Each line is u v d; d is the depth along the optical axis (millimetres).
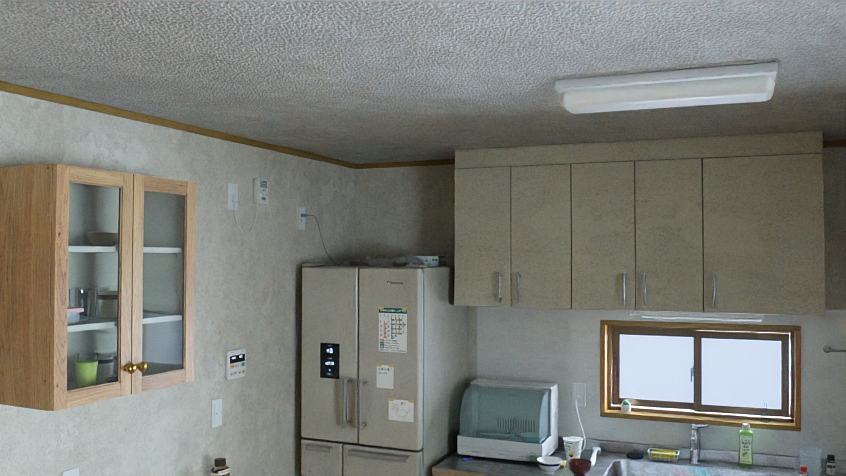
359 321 3679
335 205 4288
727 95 2144
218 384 3316
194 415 3167
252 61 2116
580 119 3003
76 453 2592
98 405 2689
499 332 4115
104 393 2310
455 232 3849
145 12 1678
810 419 3487
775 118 2937
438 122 3089
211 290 3282
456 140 3570
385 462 3598
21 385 2189
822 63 2087
